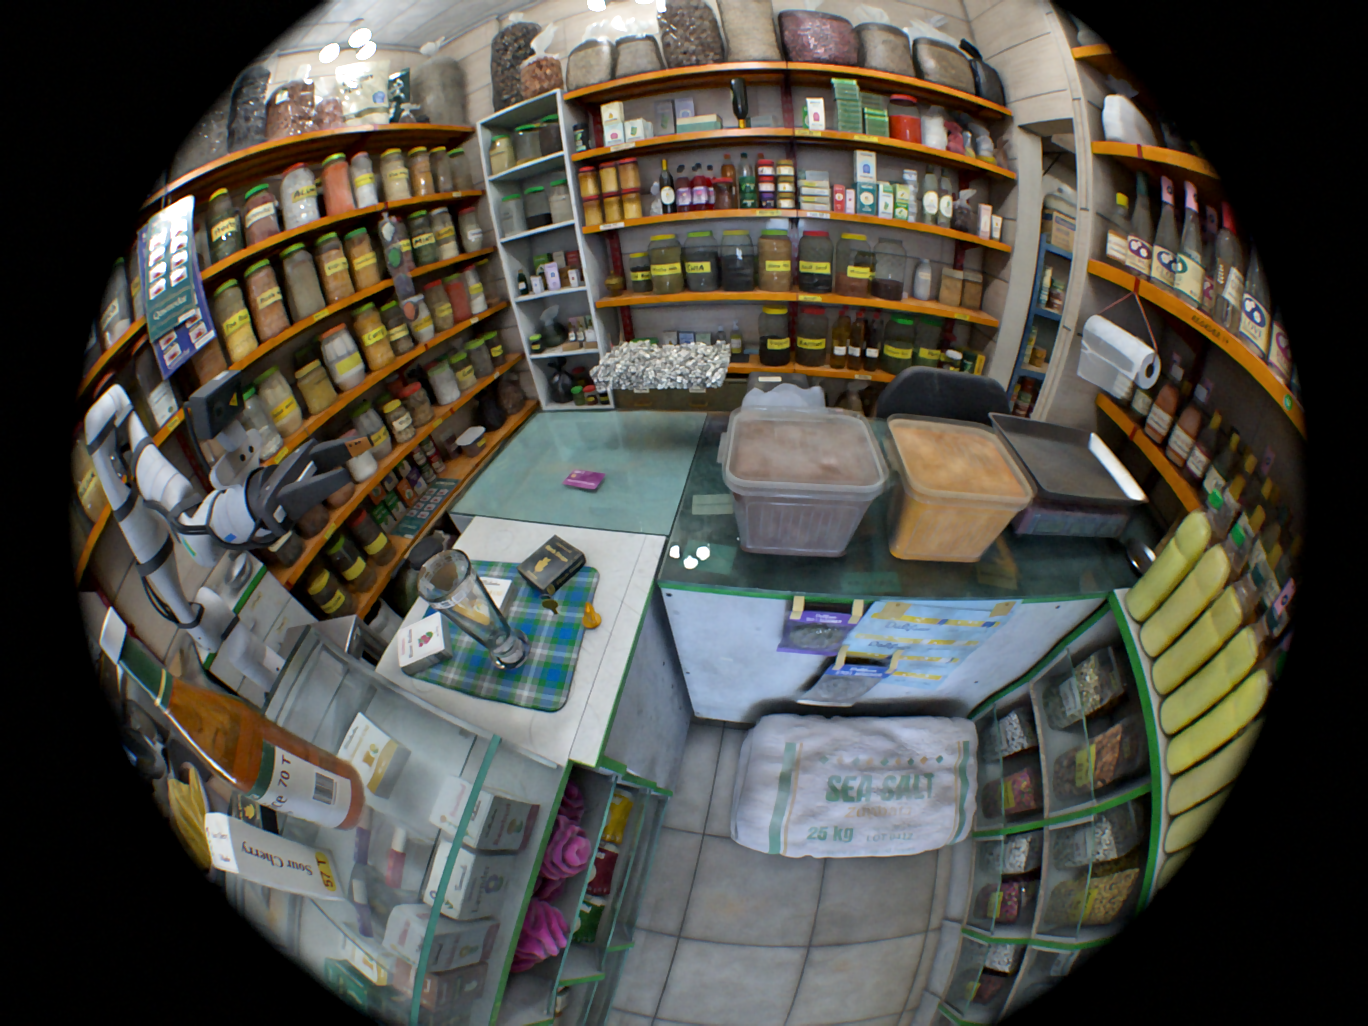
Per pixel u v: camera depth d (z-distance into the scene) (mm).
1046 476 497
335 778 161
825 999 292
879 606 525
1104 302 438
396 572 1332
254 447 221
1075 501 464
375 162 925
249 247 423
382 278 1220
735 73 892
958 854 599
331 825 130
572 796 489
